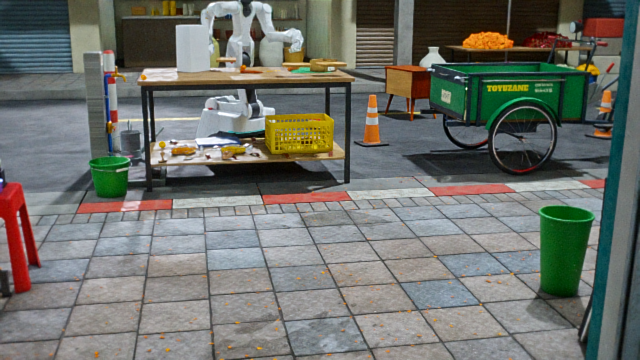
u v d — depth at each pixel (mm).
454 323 2881
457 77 5200
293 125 5043
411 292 3184
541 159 5316
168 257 3594
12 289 3184
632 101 2183
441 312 2982
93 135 4942
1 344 2673
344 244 3804
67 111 8181
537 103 5184
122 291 3172
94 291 3170
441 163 5680
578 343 2711
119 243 3794
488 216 4308
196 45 5130
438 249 3735
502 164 5245
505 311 2993
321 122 5084
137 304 3040
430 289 3217
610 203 2328
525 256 3636
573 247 3053
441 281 3308
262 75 4954
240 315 2944
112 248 3717
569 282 3114
